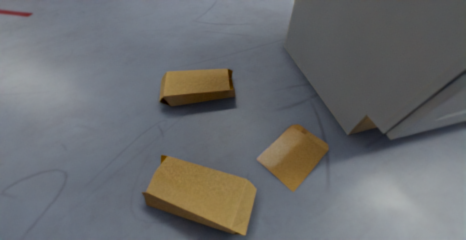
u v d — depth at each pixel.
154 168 0.626
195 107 0.764
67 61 0.981
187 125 0.716
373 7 0.467
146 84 0.854
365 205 0.532
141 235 0.518
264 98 0.772
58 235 0.529
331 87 0.683
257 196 0.560
